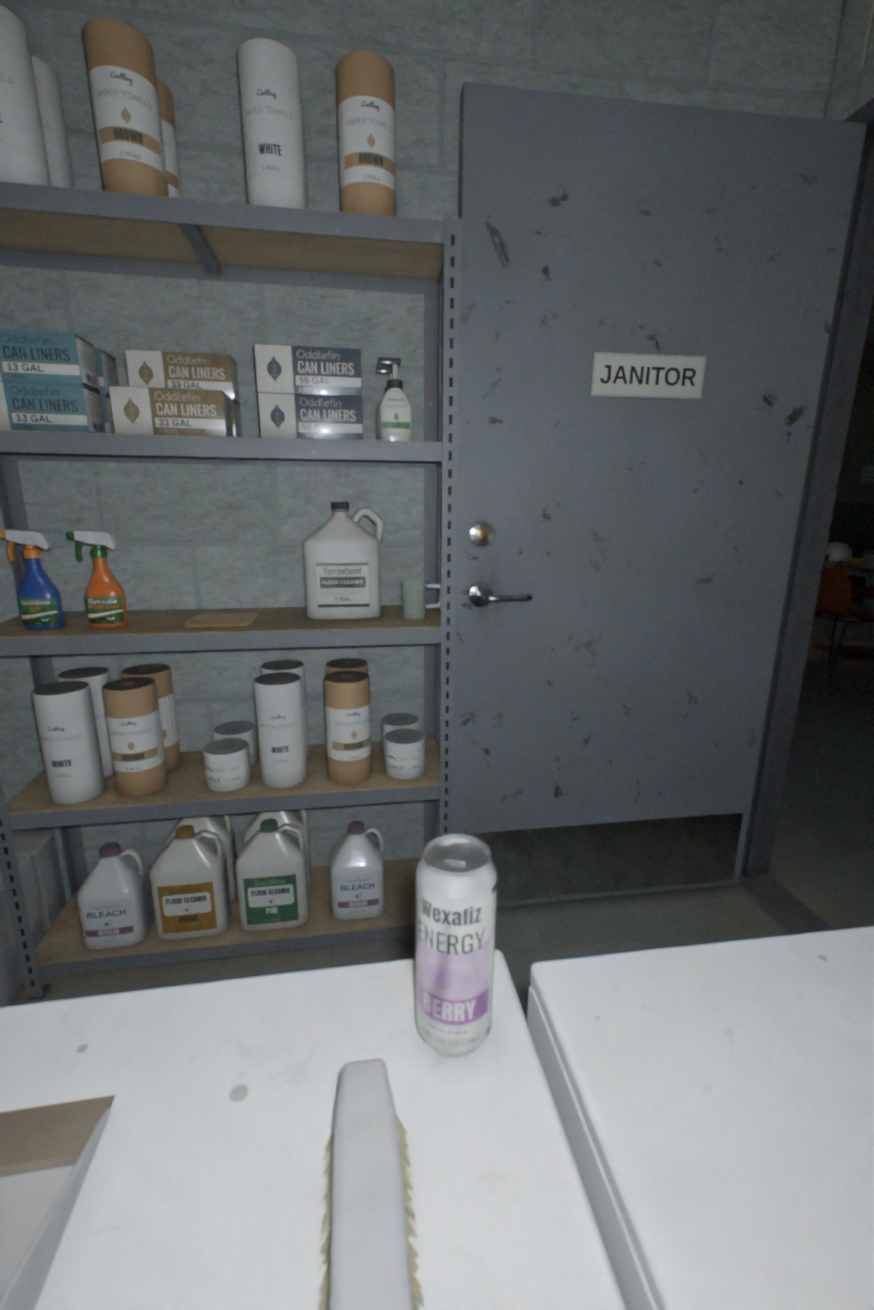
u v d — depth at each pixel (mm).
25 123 1116
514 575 1583
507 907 1871
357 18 1365
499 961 529
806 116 1562
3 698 1632
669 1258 326
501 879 1828
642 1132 389
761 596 1712
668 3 1451
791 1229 340
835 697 3900
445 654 1455
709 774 1846
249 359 1509
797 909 1873
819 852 2183
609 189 1378
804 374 1561
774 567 1694
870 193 1508
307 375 1289
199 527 1593
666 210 1408
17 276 1393
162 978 1592
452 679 1475
